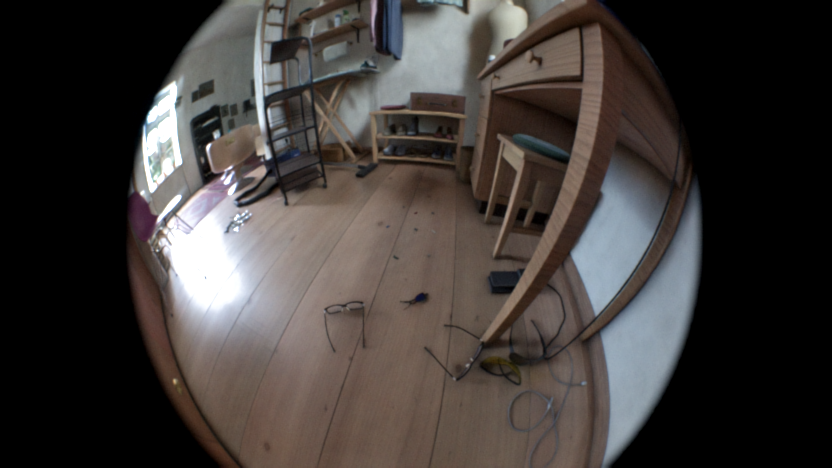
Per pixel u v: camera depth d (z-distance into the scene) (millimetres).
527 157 459
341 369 415
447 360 454
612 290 351
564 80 159
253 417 208
